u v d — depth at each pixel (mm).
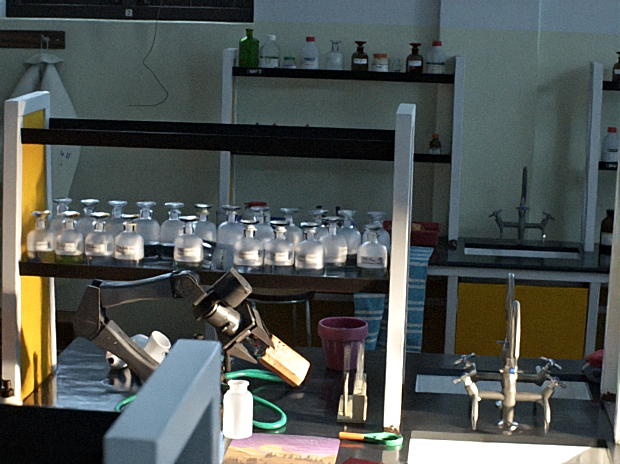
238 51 6182
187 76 6221
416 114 6162
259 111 6220
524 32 5998
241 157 6263
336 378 3957
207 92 6226
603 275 5599
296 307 5944
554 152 6137
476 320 5712
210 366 1219
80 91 6276
